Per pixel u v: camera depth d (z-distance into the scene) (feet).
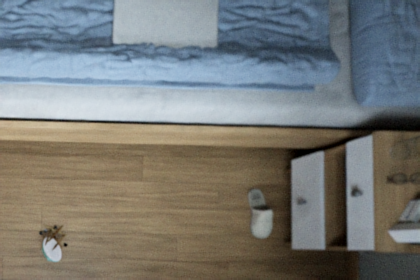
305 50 4.207
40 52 4.143
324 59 4.148
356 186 4.623
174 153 6.203
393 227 4.282
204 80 4.329
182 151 6.205
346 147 4.786
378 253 5.616
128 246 6.128
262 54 4.180
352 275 6.012
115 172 6.186
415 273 5.073
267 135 4.950
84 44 4.210
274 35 4.291
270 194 6.172
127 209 6.157
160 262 6.116
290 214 6.157
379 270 5.592
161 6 4.266
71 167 6.189
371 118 4.733
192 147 6.208
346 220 5.166
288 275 6.109
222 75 4.210
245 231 6.142
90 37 4.274
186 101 4.604
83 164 6.192
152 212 6.155
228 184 6.179
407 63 4.194
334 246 5.148
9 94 4.602
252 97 4.599
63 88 4.600
